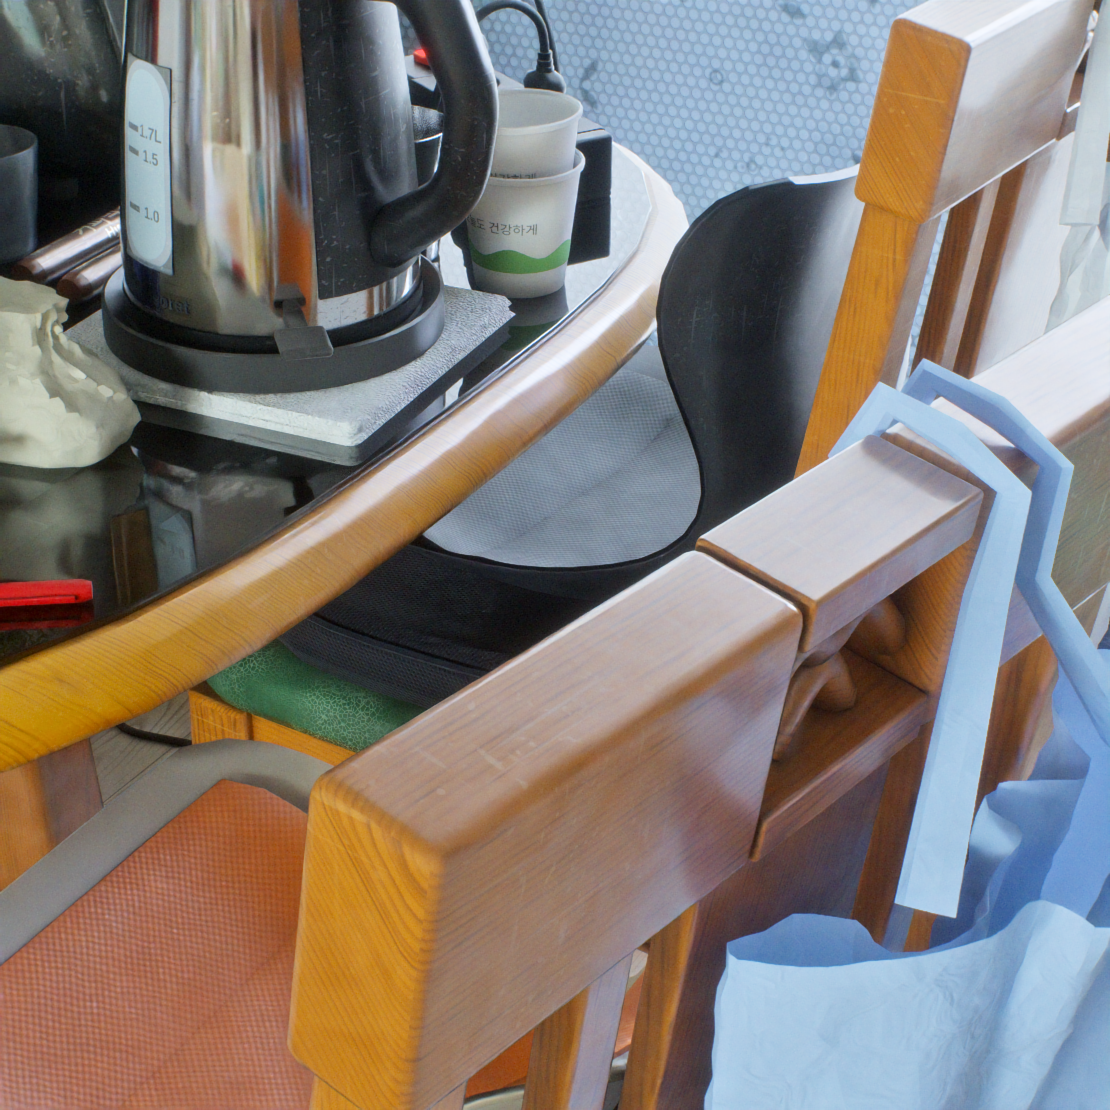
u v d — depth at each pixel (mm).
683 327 1359
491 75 1180
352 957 592
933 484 722
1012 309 1363
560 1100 715
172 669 1079
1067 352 801
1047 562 753
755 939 746
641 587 659
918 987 730
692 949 738
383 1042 597
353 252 1236
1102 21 1237
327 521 1165
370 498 1190
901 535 697
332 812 575
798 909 794
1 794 1527
